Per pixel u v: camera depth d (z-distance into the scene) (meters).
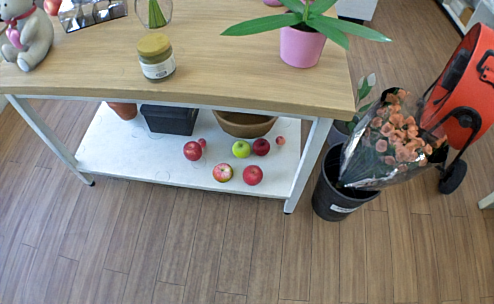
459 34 2.243
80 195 1.263
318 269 1.114
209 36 0.717
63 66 0.658
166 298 1.034
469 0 2.283
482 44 0.885
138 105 1.320
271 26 0.543
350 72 1.790
